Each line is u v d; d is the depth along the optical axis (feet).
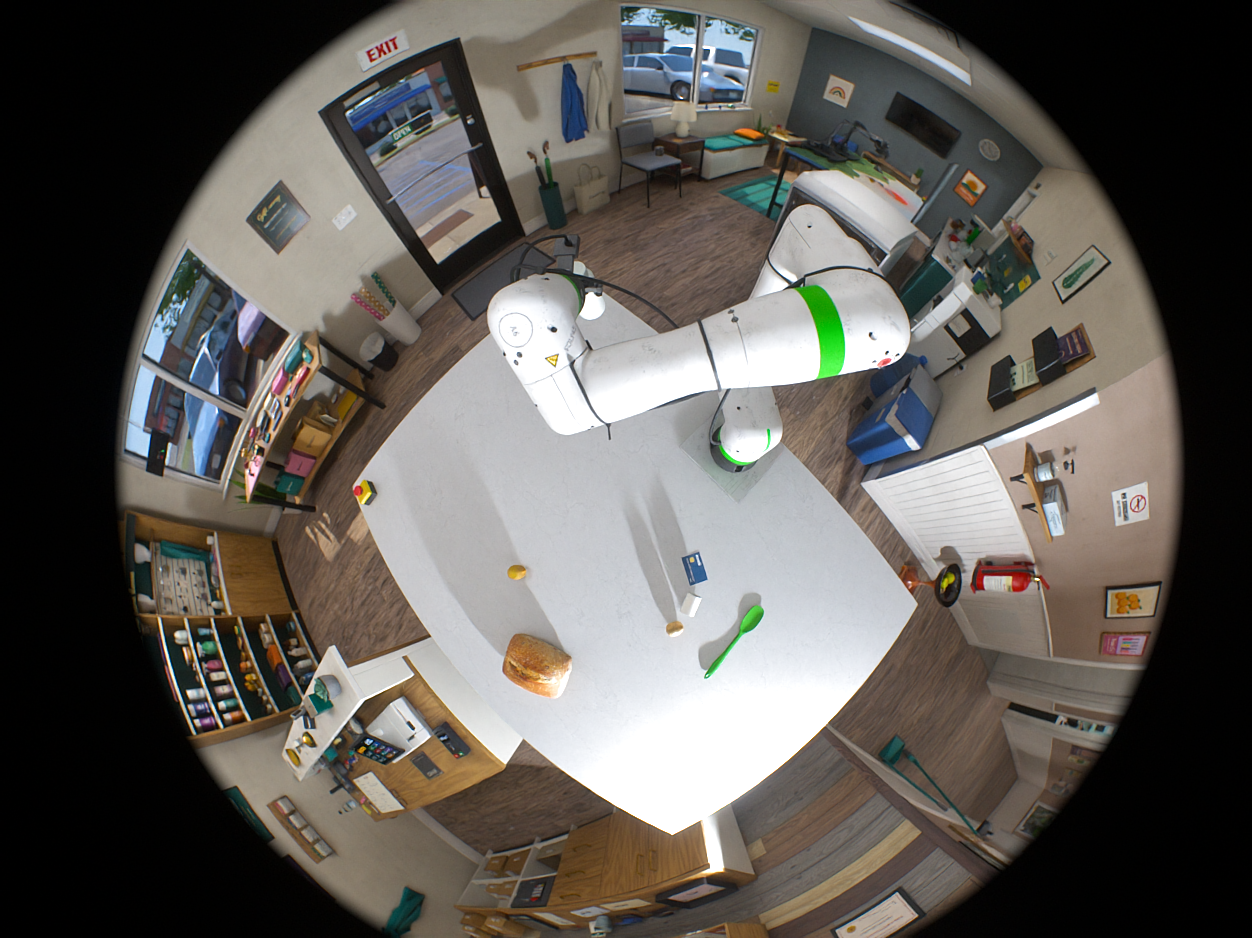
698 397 3.081
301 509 4.713
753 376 1.113
